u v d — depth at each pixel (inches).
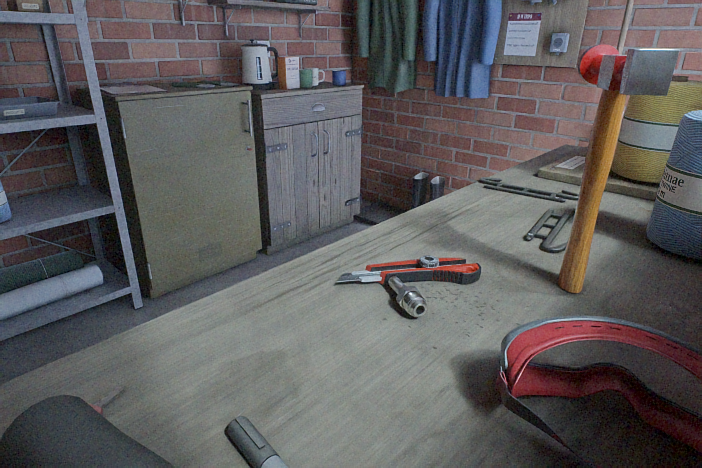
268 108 87.73
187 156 78.92
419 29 107.41
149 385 14.48
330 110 100.06
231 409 13.61
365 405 13.83
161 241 79.75
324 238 110.00
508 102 97.97
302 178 99.51
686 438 12.40
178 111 75.51
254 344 16.48
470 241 25.13
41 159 76.68
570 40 86.02
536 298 19.70
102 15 77.38
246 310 18.51
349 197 113.15
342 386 14.57
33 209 70.25
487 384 14.75
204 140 80.47
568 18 85.21
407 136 118.36
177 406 13.68
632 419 13.48
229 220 89.21
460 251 23.93
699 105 30.17
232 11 90.90
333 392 14.32
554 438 12.28
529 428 13.11
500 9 89.96
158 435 12.69
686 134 22.13
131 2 80.14
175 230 81.16
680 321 18.24
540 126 94.87
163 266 81.38
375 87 120.82
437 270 20.71
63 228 82.09
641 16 78.21
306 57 112.18
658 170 32.01
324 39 114.70
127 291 78.43
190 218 82.72
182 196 80.33
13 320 68.79
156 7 83.40
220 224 87.91
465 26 95.36
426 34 100.96
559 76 89.68
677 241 23.06
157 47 85.49
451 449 12.40
